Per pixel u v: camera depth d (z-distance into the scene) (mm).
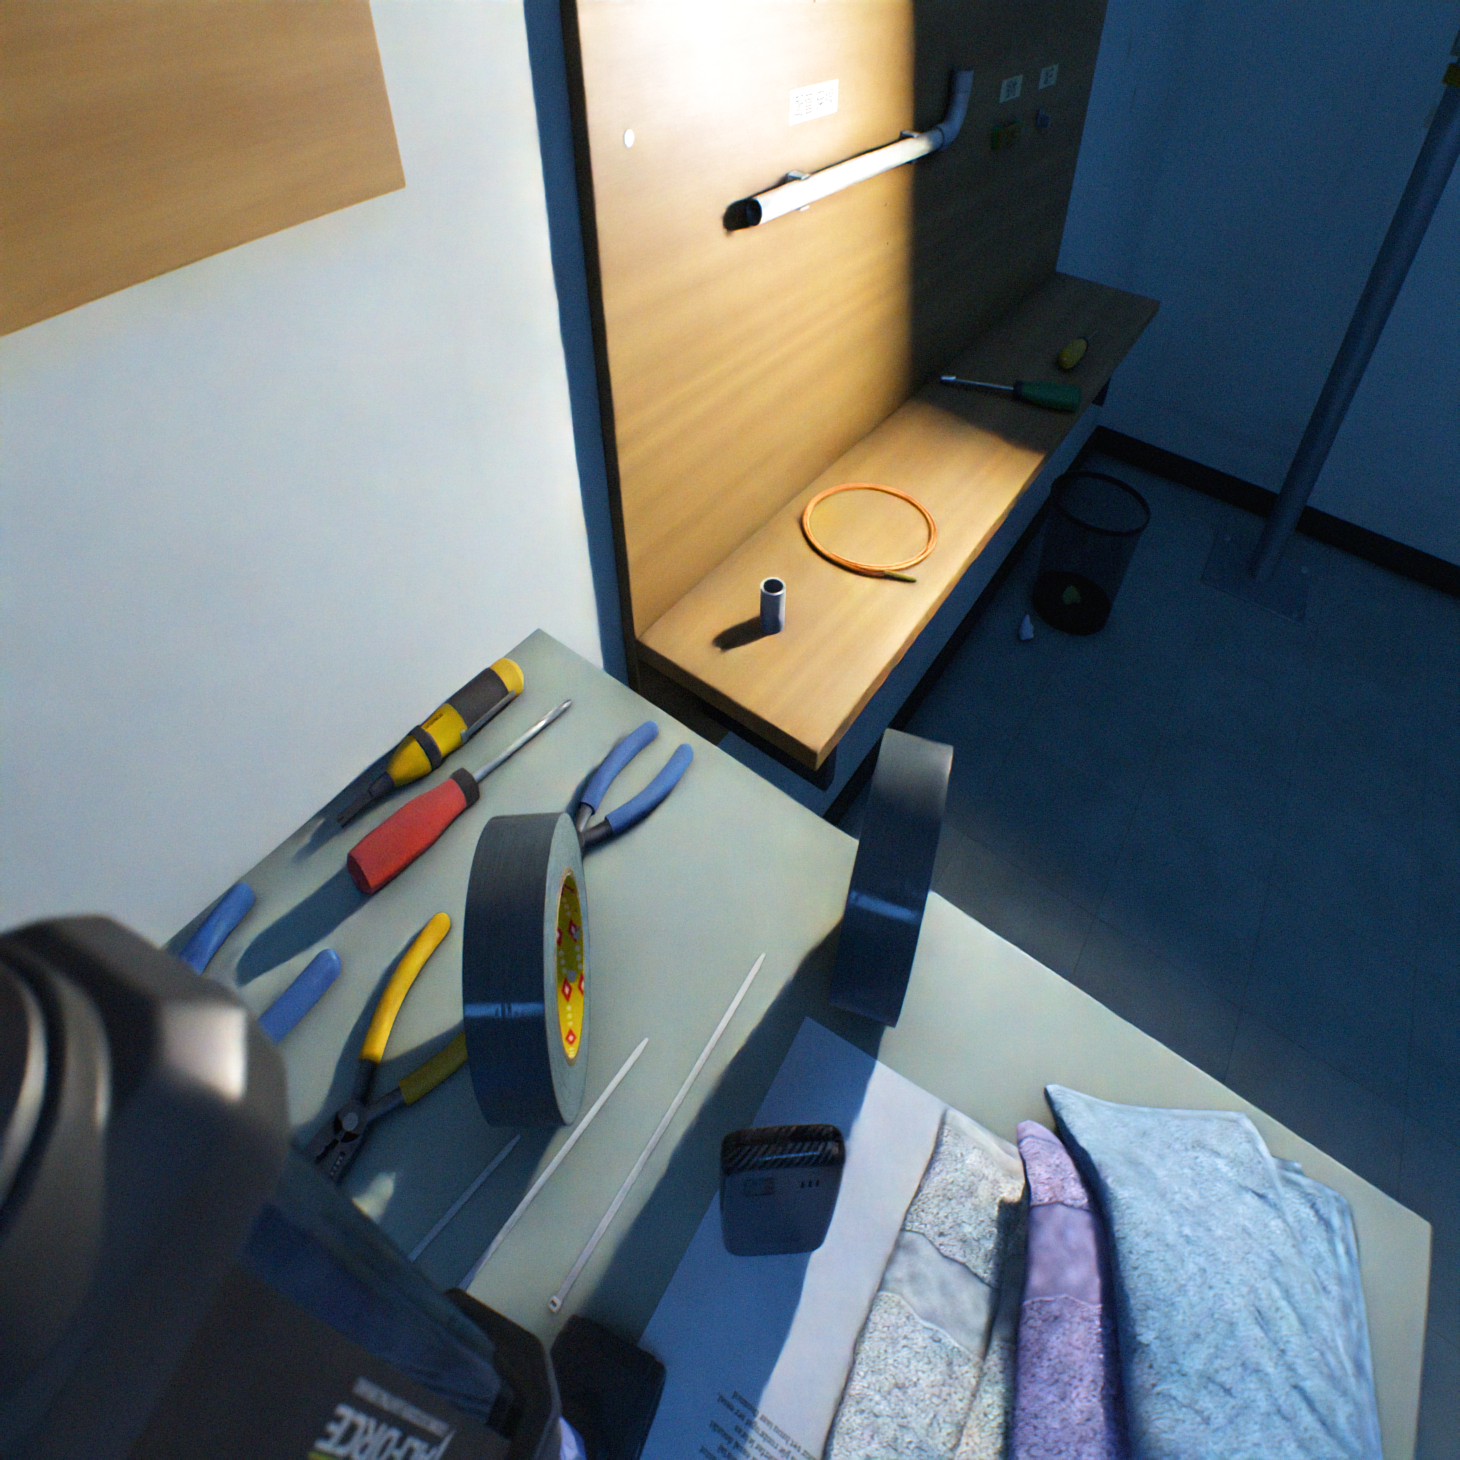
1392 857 1506
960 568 827
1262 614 2035
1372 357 1966
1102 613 2037
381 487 493
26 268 289
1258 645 1951
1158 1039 1287
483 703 571
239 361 391
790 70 632
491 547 591
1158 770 1682
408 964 448
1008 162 1091
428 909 483
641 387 634
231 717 461
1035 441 1009
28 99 269
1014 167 1116
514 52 450
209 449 395
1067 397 1048
